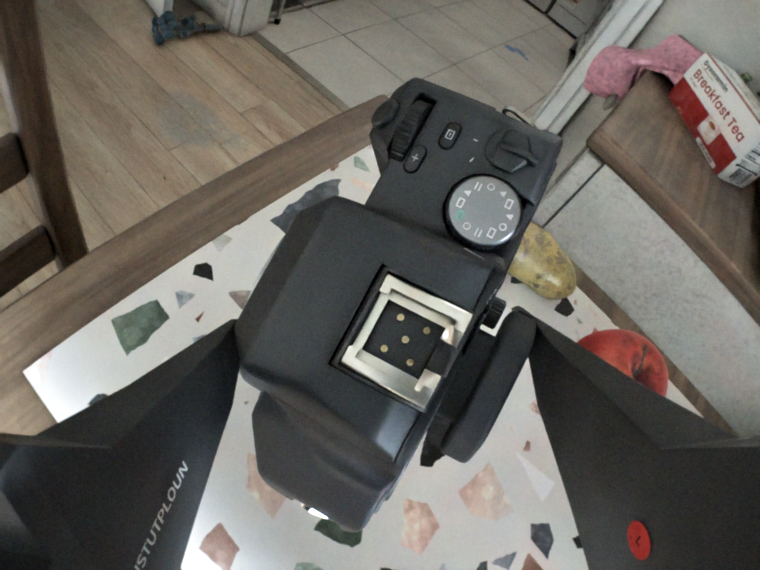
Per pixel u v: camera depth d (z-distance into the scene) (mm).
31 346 214
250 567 198
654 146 442
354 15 1903
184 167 1232
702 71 487
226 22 1562
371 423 101
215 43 1530
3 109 1120
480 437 105
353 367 100
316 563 209
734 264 391
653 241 438
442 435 265
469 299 107
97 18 1423
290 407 113
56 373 211
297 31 1711
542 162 128
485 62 2052
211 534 201
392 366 102
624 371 262
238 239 286
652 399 83
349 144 363
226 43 1548
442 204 129
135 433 78
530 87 2075
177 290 256
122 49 1383
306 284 109
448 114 134
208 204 294
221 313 259
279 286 112
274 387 107
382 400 102
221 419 113
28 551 53
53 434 73
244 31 1581
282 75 1547
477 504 250
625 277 478
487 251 126
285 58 1595
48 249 410
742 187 490
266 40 1617
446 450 113
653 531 69
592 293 370
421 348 102
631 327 367
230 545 201
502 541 243
